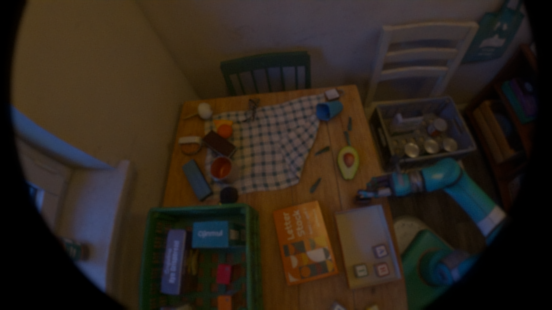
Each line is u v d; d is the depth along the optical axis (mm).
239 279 621
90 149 545
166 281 537
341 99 950
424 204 1297
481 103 1398
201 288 623
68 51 504
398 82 1252
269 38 964
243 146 881
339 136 858
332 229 683
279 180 791
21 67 372
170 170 859
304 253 635
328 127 885
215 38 953
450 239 1157
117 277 536
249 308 462
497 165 1227
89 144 544
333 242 662
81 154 535
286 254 639
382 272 567
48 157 555
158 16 849
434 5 840
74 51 522
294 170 787
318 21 900
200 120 975
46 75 439
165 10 830
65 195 590
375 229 663
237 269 598
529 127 1011
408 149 982
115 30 680
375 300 554
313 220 685
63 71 486
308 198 747
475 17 881
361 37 975
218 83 1205
